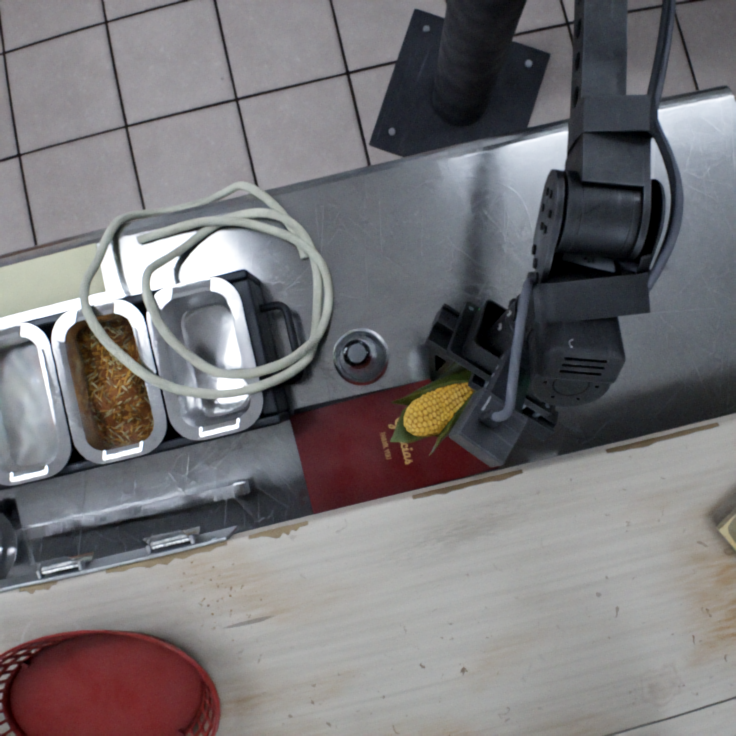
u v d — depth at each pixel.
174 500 0.869
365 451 0.876
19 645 0.585
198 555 0.641
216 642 0.638
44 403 0.851
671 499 0.642
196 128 1.959
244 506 0.896
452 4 1.400
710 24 1.966
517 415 0.535
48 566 0.645
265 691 0.637
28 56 1.965
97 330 0.801
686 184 0.907
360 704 0.637
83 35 1.966
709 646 0.638
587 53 0.511
